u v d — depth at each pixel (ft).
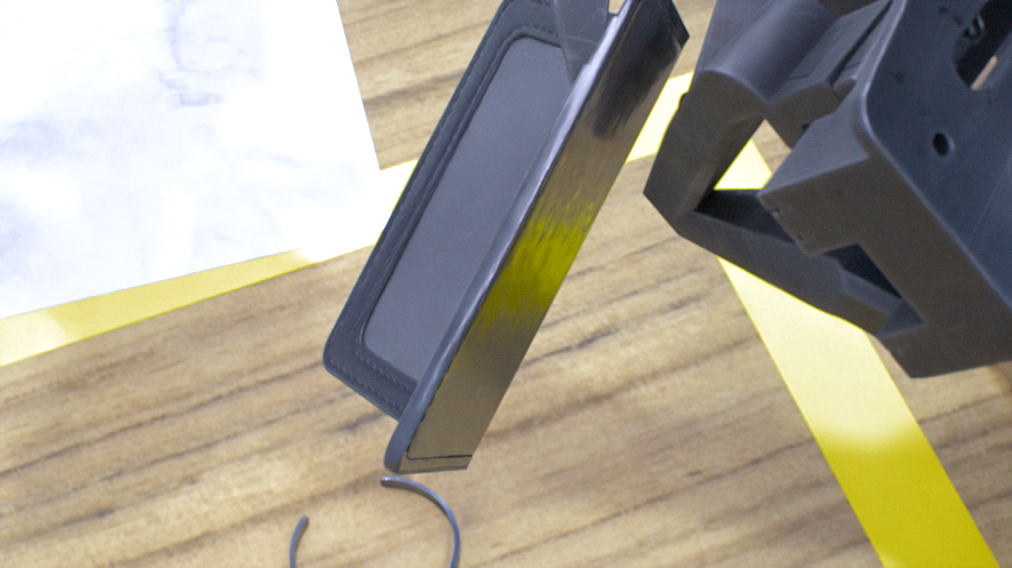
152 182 2.845
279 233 2.765
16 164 2.890
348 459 2.524
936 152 0.766
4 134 2.931
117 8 3.081
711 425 2.512
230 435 2.562
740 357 2.574
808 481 2.449
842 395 2.523
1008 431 2.469
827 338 2.580
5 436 2.588
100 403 2.610
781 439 2.490
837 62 0.867
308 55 2.979
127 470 2.540
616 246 2.705
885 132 0.755
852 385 2.531
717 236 1.087
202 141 2.887
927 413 2.496
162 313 2.695
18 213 2.830
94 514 2.502
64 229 2.803
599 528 2.432
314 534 2.459
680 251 2.691
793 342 2.581
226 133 2.893
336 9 3.036
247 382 2.612
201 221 2.791
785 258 1.018
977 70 0.854
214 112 2.921
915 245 0.781
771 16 0.920
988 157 0.780
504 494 2.473
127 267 2.749
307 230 2.764
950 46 0.780
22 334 2.692
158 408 2.597
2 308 2.722
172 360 2.645
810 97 0.874
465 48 2.964
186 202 2.815
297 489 2.502
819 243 0.817
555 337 2.618
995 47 0.862
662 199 1.120
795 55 0.908
